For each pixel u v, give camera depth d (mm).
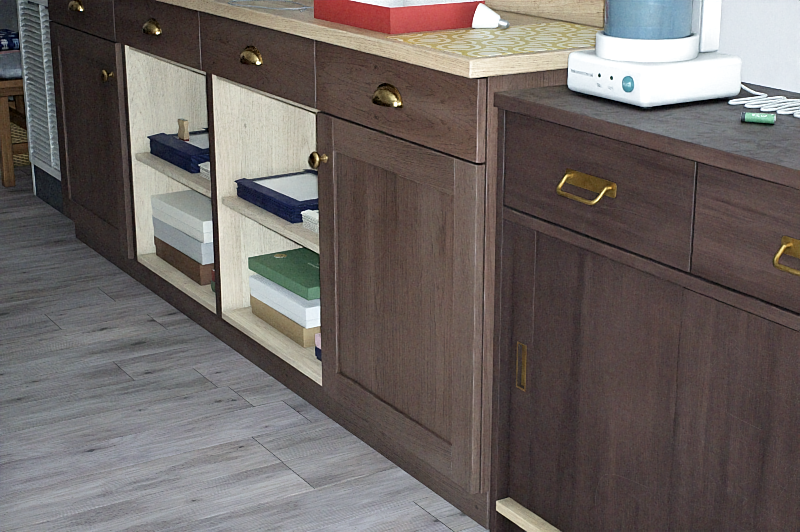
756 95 2278
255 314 3521
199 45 3355
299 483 2821
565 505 2384
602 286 2202
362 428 3006
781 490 1897
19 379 3369
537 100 2239
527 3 2912
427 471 2789
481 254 2456
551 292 2322
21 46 4915
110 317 3806
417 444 2735
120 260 4218
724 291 1927
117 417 3146
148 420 3129
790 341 1839
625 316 2164
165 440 3024
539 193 2267
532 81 2415
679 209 1983
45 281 4119
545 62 2406
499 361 2446
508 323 2434
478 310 2484
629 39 2169
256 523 2656
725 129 2011
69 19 4169
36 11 4752
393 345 2773
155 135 3931
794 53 2325
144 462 2918
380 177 2712
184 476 2853
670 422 2110
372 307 2824
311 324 3279
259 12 2987
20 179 5361
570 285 2274
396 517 2678
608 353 2215
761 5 2372
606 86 2208
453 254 2526
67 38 4214
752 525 1958
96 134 4144
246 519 2672
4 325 3745
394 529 2631
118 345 3595
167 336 3659
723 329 1946
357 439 3027
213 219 3501
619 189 2091
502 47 2456
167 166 3791
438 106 2477
